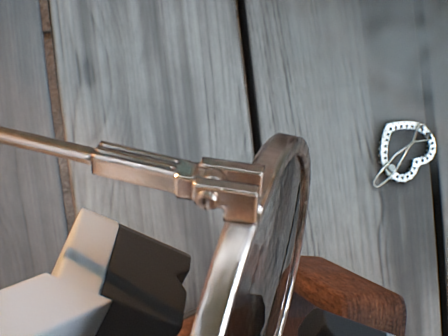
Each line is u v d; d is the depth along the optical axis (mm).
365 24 413
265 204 82
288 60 406
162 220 400
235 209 79
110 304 87
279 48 405
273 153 88
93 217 99
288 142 91
